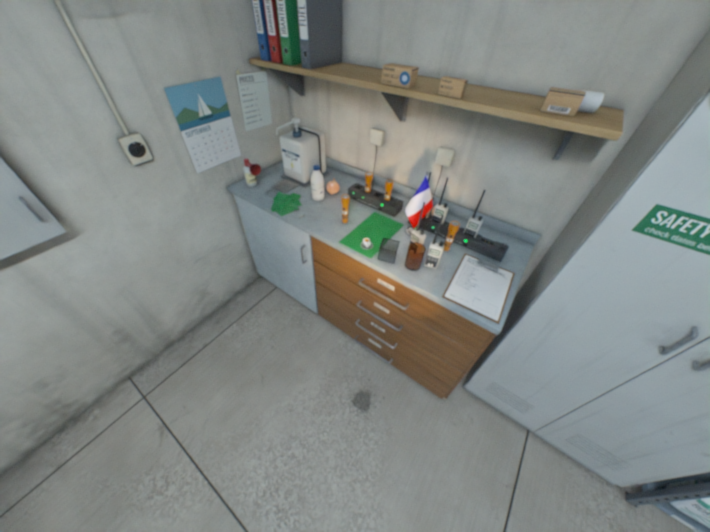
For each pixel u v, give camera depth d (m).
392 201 1.534
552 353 1.173
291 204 1.581
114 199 1.293
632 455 1.218
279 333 2.010
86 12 0.982
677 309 0.819
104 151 1.188
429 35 1.181
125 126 1.199
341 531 1.286
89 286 1.366
